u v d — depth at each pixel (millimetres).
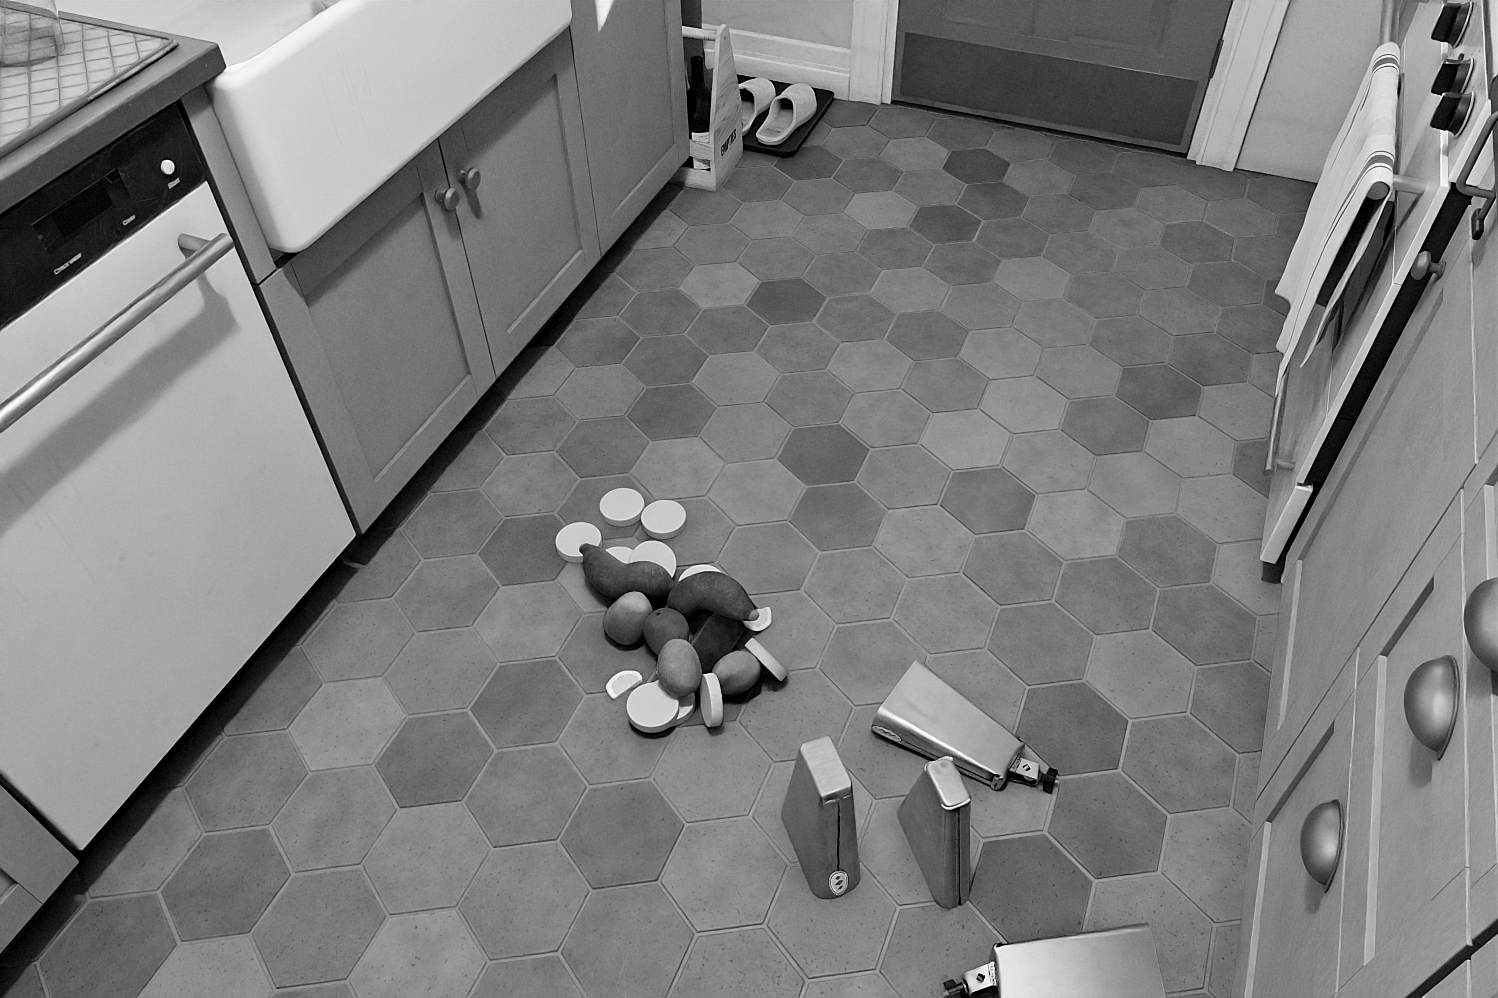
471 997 1444
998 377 2252
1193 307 2397
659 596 1836
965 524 1984
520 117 1955
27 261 1164
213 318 1424
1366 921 962
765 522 1997
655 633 1742
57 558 1304
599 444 2138
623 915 1513
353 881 1552
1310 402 1765
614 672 1782
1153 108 2755
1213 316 2375
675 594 1769
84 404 1281
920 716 1657
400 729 1717
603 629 1840
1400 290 1437
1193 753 1668
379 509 1872
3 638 1266
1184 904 1512
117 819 1614
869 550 1947
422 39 1578
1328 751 1256
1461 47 1453
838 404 2204
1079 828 1589
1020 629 1827
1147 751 1671
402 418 1875
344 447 1740
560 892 1537
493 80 1762
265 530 1626
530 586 1904
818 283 2476
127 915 1524
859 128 2934
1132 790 1628
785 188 2742
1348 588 1379
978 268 2505
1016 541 1956
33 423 1226
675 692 1683
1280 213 2637
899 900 1522
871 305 2419
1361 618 1251
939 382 2245
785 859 1567
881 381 2249
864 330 2361
